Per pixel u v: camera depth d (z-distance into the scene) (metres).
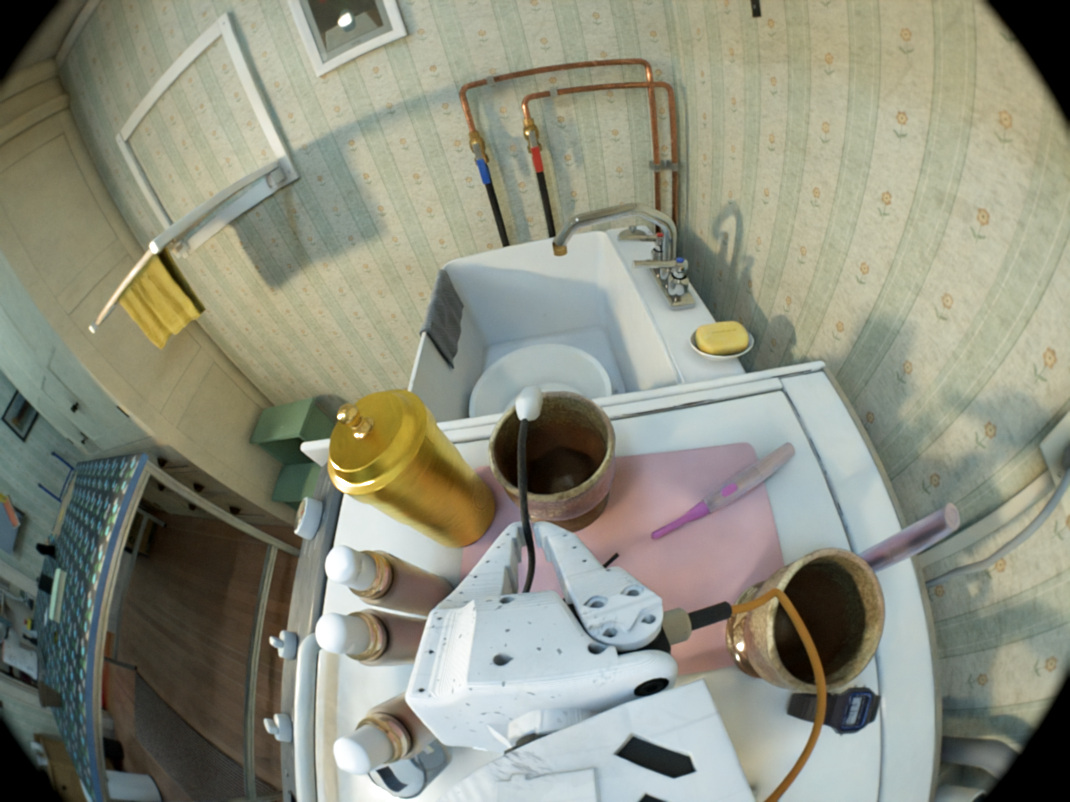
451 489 0.227
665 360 0.506
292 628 0.286
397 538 0.300
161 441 0.812
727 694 0.159
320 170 0.688
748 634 0.133
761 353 0.614
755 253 0.547
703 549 0.233
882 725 0.080
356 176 0.722
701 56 0.415
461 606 0.091
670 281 0.540
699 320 0.532
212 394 1.075
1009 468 0.083
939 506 0.180
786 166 0.361
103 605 0.342
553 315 0.994
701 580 0.219
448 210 0.831
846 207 0.273
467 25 0.451
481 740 0.062
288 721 0.198
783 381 0.314
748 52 0.292
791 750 0.107
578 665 0.057
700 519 0.249
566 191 0.800
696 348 0.485
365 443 0.190
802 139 0.297
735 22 0.267
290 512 1.419
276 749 0.698
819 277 0.379
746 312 0.645
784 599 0.075
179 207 0.635
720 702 0.157
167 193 0.581
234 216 0.711
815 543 0.205
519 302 0.959
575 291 0.934
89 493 0.637
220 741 0.661
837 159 0.251
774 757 0.110
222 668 0.946
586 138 0.685
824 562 0.129
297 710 0.165
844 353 0.358
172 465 0.985
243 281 0.911
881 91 0.124
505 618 0.074
